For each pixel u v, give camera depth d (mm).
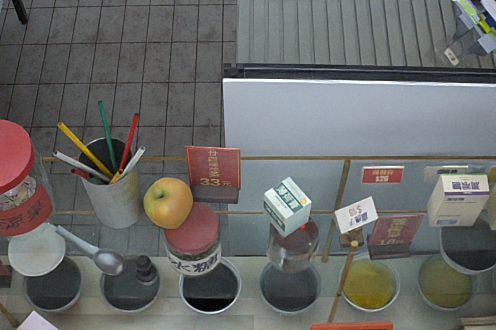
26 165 930
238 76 1070
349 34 1896
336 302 1217
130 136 948
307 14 1931
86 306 1354
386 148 1215
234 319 1343
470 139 1187
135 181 983
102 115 947
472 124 1150
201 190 1065
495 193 1030
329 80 1067
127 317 1344
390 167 1068
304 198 1008
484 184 980
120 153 1004
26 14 2891
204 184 1068
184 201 1007
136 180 987
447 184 980
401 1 1959
